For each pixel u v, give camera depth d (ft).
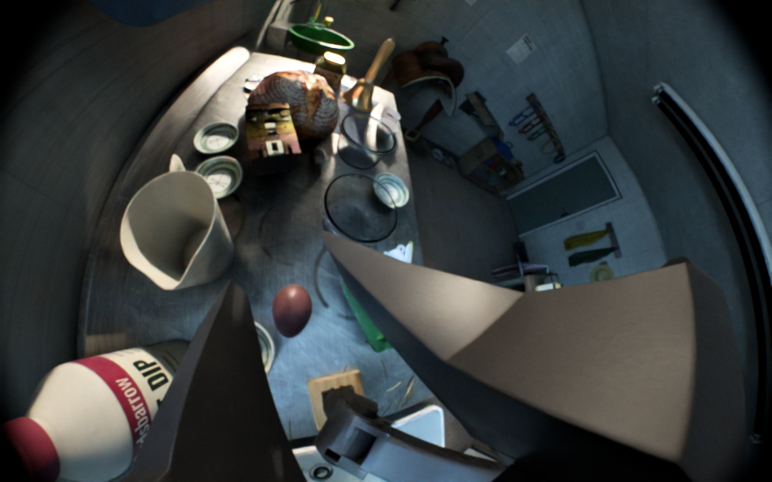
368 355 1.023
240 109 0.939
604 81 2.561
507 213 10.372
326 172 1.204
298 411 0.732
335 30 2.727
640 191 3.918
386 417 1.069
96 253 0.230
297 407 0.738
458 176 8.131
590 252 6.219
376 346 0.945
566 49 2.307
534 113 5.146
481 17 2.277
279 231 0.951
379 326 0.166
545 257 8.742
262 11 0.782
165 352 0.352
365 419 0.490
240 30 0.707
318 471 1.239
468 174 8.164
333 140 1.310
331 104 1.044
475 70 3.952
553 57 2.738
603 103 3.459
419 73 3.006
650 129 1.792
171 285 0.358
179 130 0.618
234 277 0.768
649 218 3.675
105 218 0.264
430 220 6.105
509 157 6.915
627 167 4.291
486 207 8.794
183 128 0.649
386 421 0.590
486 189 9.517
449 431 4.283
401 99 5.234
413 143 6.716
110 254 0.301
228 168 0.818
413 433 1.344
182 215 0.541
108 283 0.288
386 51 1.069
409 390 1.081
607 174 5.290
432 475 0.361
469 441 4.528
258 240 0.878
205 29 0.388
